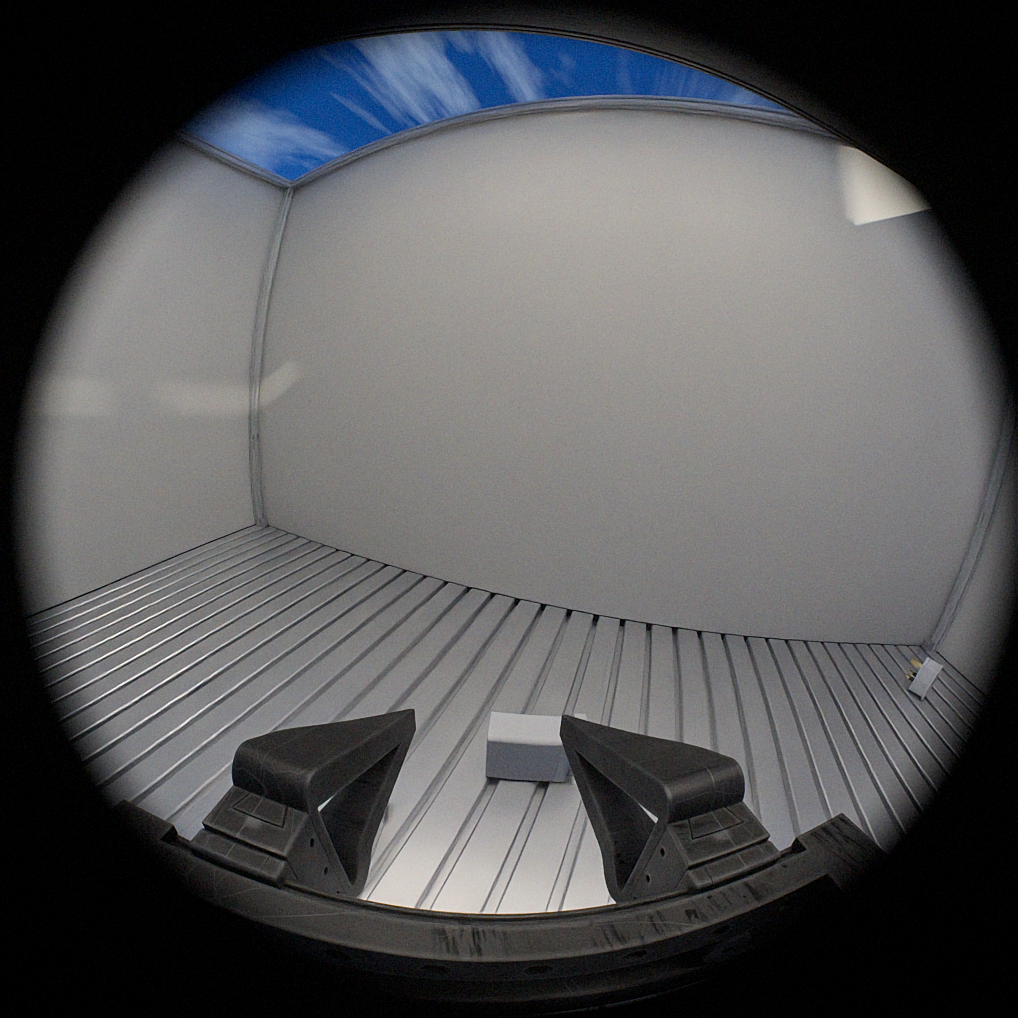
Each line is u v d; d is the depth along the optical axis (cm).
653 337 43.7
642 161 35.5
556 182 40.5
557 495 52.9
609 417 48.2
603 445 49.3
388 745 9.1
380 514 63.1
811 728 27.5
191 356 48.2
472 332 50.7
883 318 29.8
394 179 46.8
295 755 5.4
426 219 47.7
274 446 69.0
